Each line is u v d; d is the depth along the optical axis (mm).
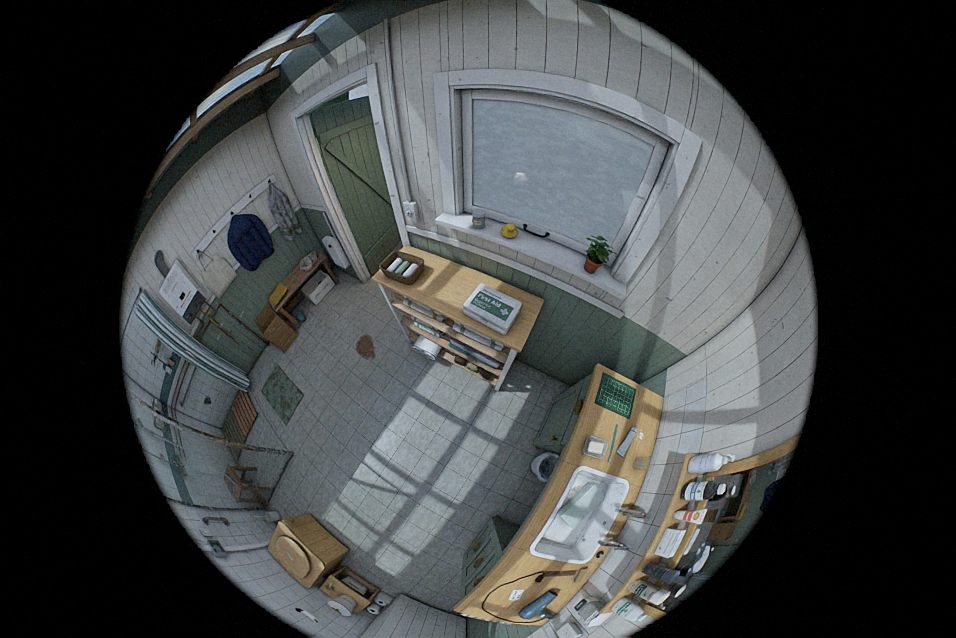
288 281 1908
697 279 519
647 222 526
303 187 1403
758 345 260
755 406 199
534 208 827
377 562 936
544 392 1762
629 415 838
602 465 733
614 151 452
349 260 2159
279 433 1472
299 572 431
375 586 749
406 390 1784
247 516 630
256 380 1737
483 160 746
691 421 555
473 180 854
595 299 939
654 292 714
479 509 1277
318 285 2186
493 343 1237
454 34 226
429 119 609
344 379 1818
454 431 1613
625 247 678
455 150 700
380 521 1179
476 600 391
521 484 1375
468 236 1084
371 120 1302
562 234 851
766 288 222
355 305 2251
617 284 772
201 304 892
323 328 2103
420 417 1669
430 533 1155
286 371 1826
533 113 485
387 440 1558
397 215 1189
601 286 785
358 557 933
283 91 428
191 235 595
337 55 274
